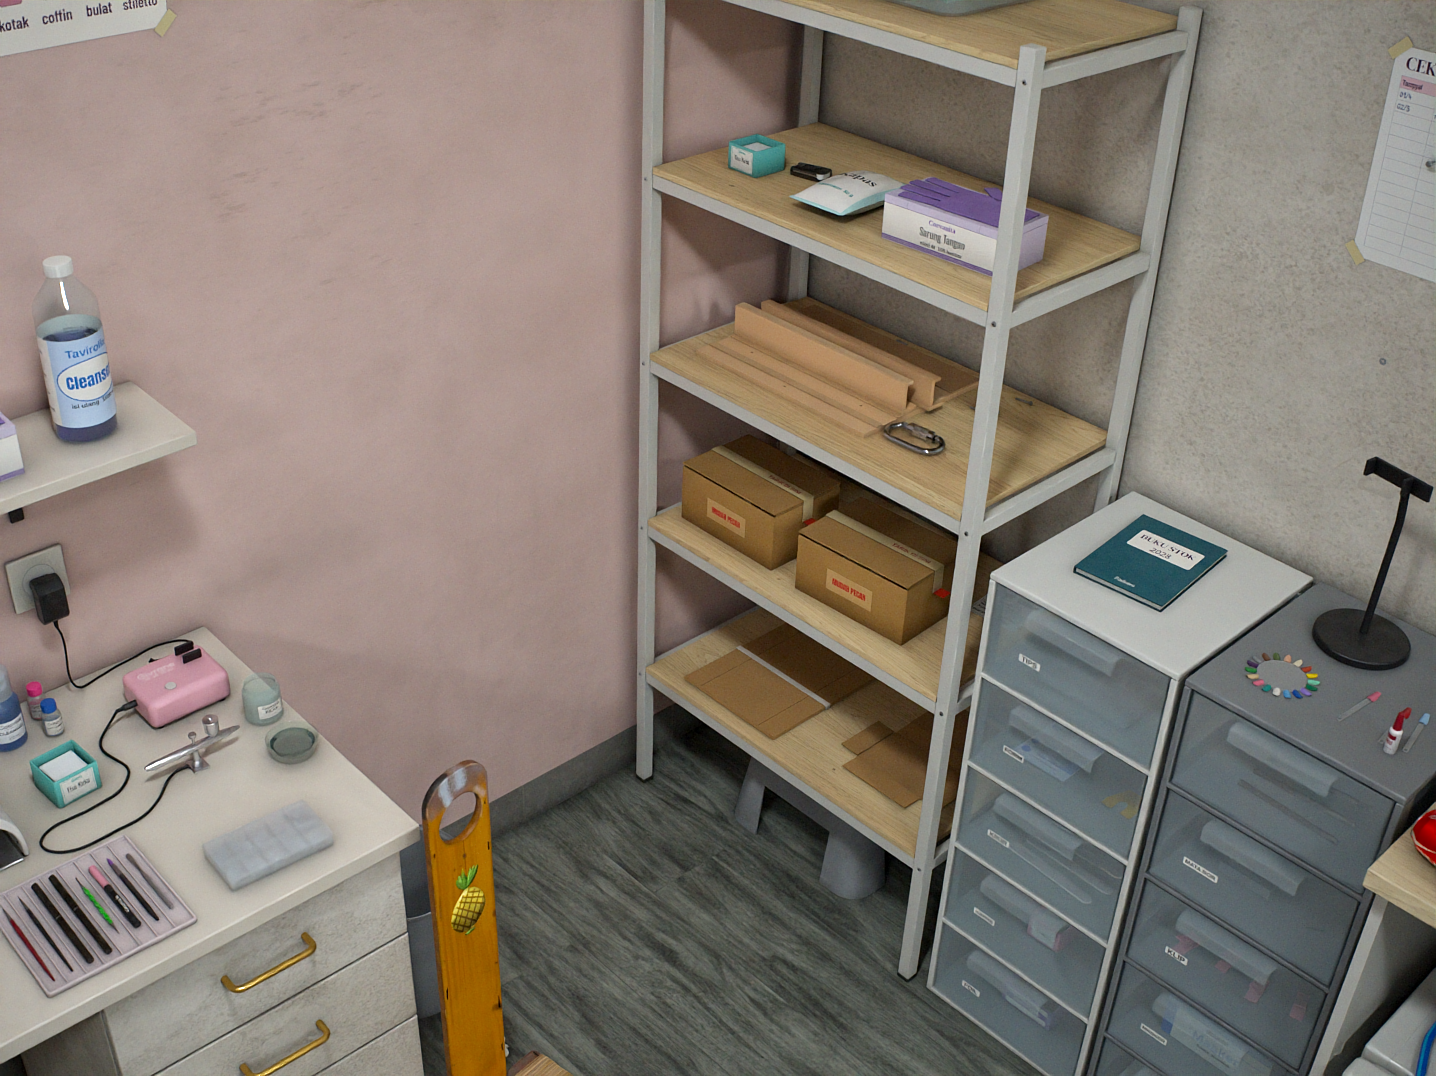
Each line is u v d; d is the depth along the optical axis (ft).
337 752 7.401
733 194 8.401
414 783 9.812
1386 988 7.393
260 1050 7.014
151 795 7.107
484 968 7.578
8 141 6.468
